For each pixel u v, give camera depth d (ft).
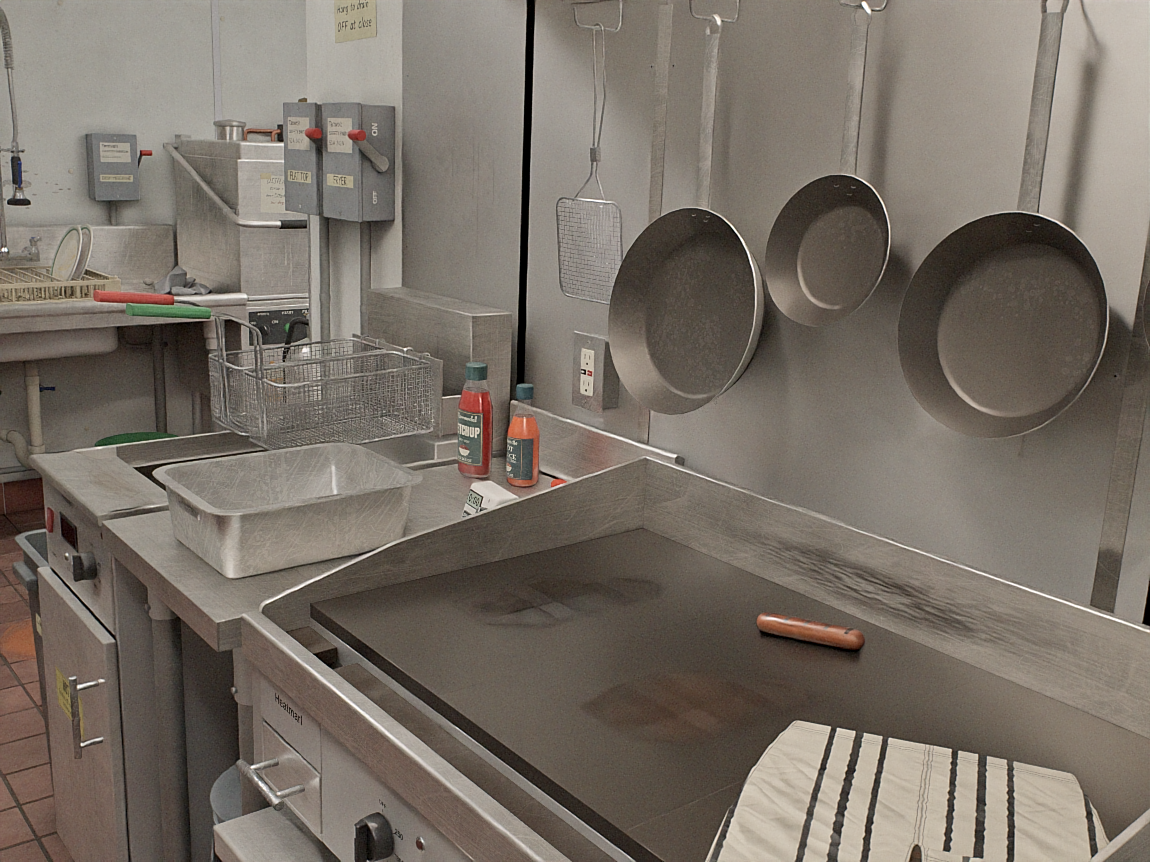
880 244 4.870
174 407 15.835
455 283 7.716
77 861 6.976
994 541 4.753
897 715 3.975
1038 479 4.566
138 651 6.057
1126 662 3.922
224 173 13.661
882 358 5.083
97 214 14.691
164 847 6.104
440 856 3.582
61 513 6.516
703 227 5.732
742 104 5.547
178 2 14.756
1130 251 4.178
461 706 3.916
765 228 5.525
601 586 5.026
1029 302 4.389
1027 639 4.205
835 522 4.848
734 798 3.428
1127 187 4.159
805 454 5.495
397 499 5.452
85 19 14.130
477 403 6.589
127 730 6.112
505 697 3.992
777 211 5.454
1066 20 4.262
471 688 4.047
